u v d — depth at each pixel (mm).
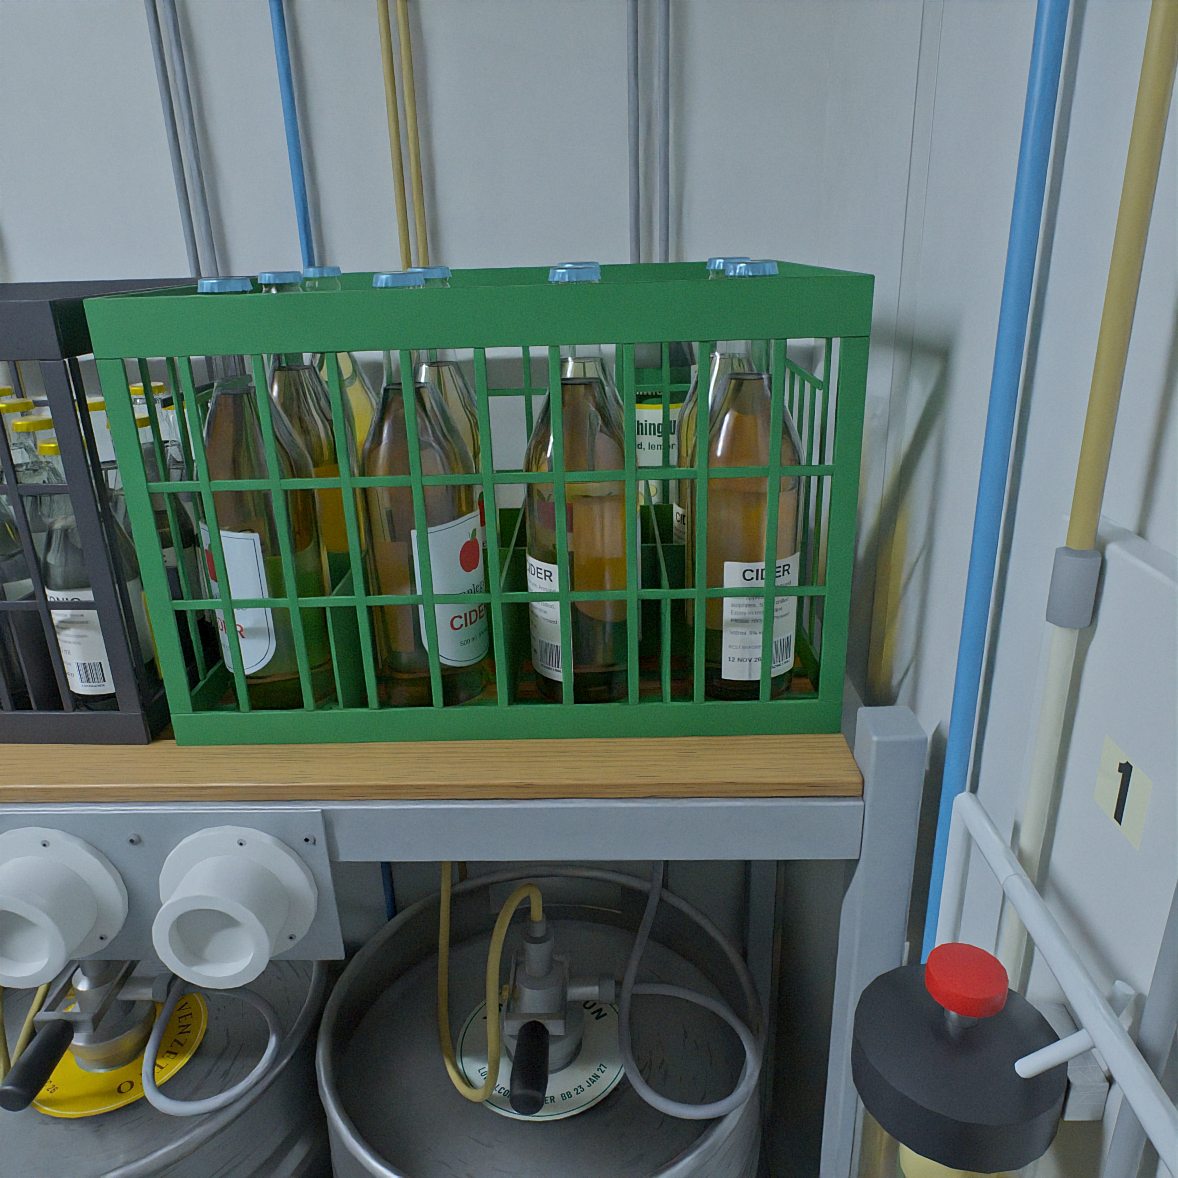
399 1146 771
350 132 812
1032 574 409
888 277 619
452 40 784
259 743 560
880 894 524
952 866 392
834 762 523
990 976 321
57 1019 781
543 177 819
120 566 536
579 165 815
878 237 641
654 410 790
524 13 775
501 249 841
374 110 805
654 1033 866
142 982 835
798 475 498
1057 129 379
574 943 985
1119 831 310
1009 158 425
